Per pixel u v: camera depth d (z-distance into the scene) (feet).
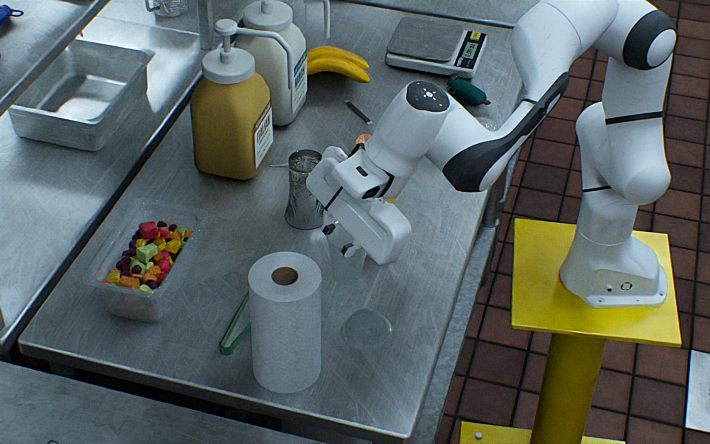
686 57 14.874
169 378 6.456
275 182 7.891
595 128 6.907
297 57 8.158
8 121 8.410
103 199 7.709
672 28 5.874
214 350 6.627
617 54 5.994
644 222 12.190
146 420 6.208
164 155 8.114
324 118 8.515
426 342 6.709
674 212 12.333
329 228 5.890
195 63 9.090
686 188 12.670
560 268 7.653
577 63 14.707
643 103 6.449
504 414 10.055
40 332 6.716
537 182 12.708
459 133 5.478
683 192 12.614
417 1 9.955
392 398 6.363
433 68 8.957
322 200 5.834
